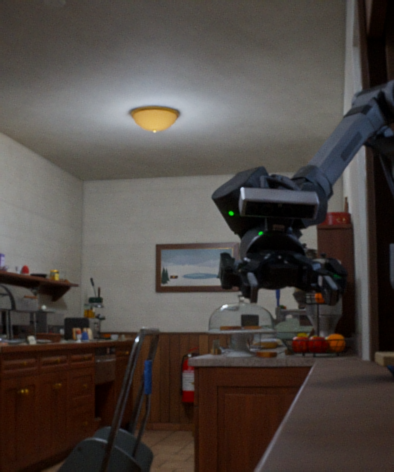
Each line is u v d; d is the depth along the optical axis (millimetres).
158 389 6879
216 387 2601
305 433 389
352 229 3652
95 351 5798
